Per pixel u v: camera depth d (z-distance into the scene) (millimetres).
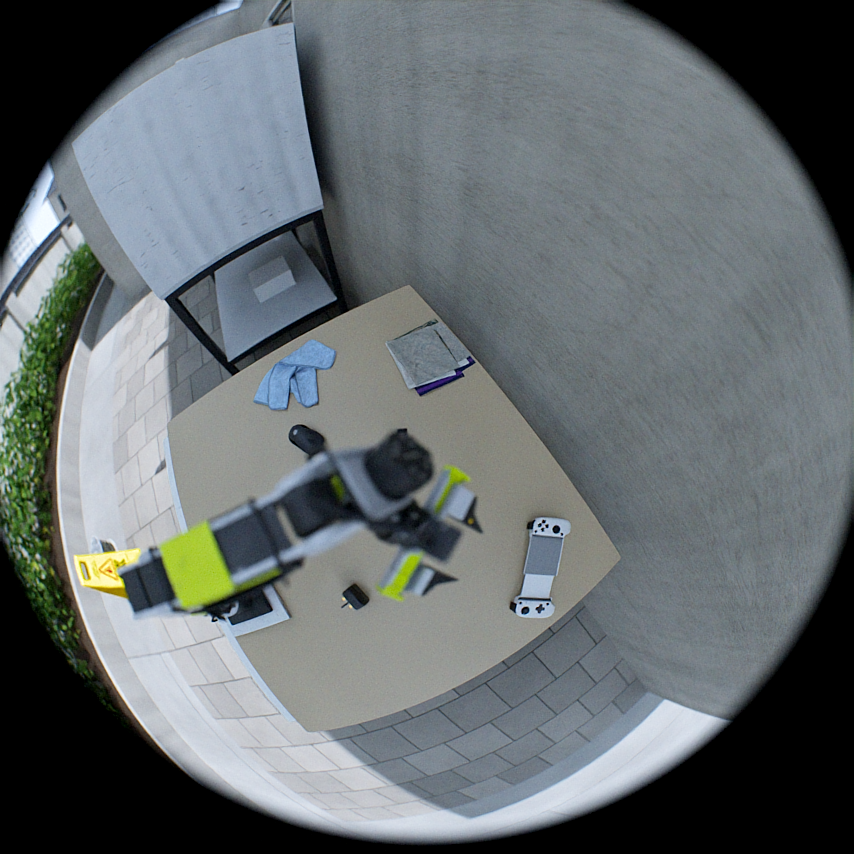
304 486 228
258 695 761
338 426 681
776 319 127
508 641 455
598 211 302
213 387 1634
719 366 242
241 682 786
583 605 1084
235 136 551
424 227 725
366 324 820
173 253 755
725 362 230
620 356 419
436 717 800
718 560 294
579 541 555
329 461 248
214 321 1909
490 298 672
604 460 582
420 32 207
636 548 572
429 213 664
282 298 1655
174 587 148
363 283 1550
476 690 889
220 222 819
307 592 502
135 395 1596
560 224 378
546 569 510
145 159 350
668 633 481
